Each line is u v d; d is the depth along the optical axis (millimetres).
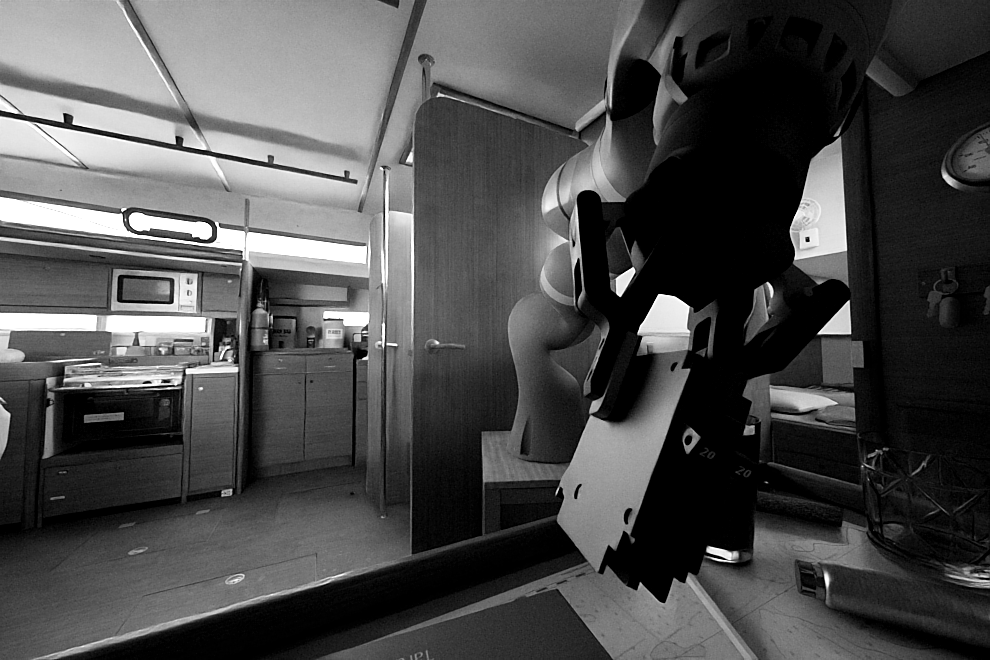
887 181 805
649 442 121
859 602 234
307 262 2857
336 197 2579
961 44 671
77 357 2443
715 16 187
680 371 124
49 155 1993
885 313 805
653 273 159
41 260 2513
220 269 2808
